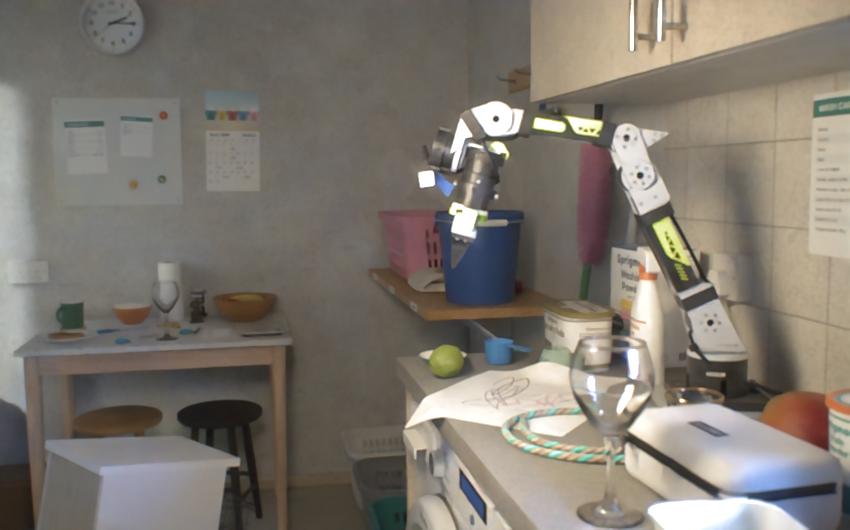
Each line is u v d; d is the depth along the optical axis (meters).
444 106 3.473
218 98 3.302
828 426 1.014
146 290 3.320
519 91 2.836
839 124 1.295
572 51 1.542
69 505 2.035
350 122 3.408
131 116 3.239
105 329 3.033
